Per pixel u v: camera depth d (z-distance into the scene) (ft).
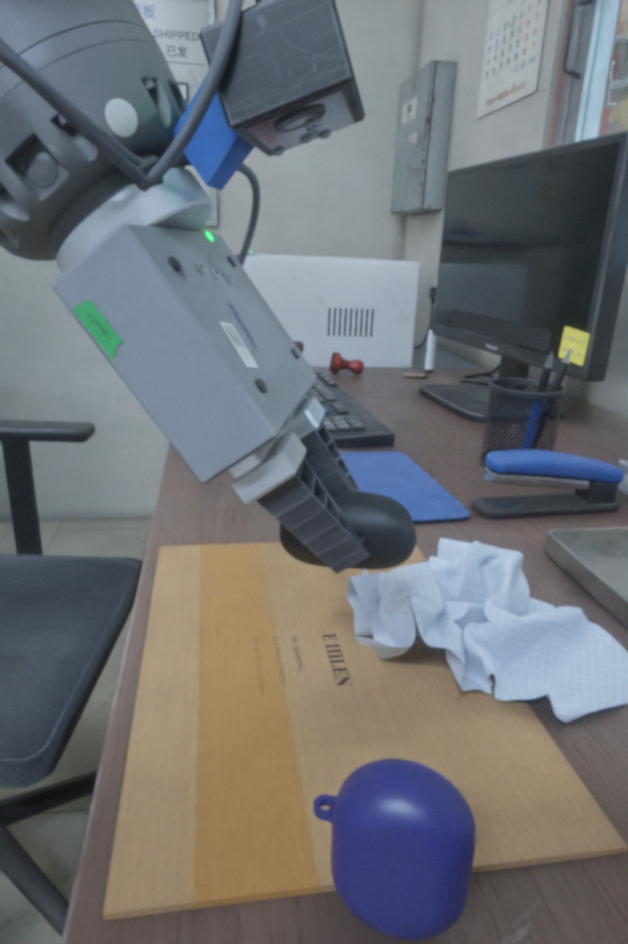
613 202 2.396
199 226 0.918
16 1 0.658
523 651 1.217
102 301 0.708
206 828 0.856
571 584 1.557
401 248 6.996
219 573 1.521
